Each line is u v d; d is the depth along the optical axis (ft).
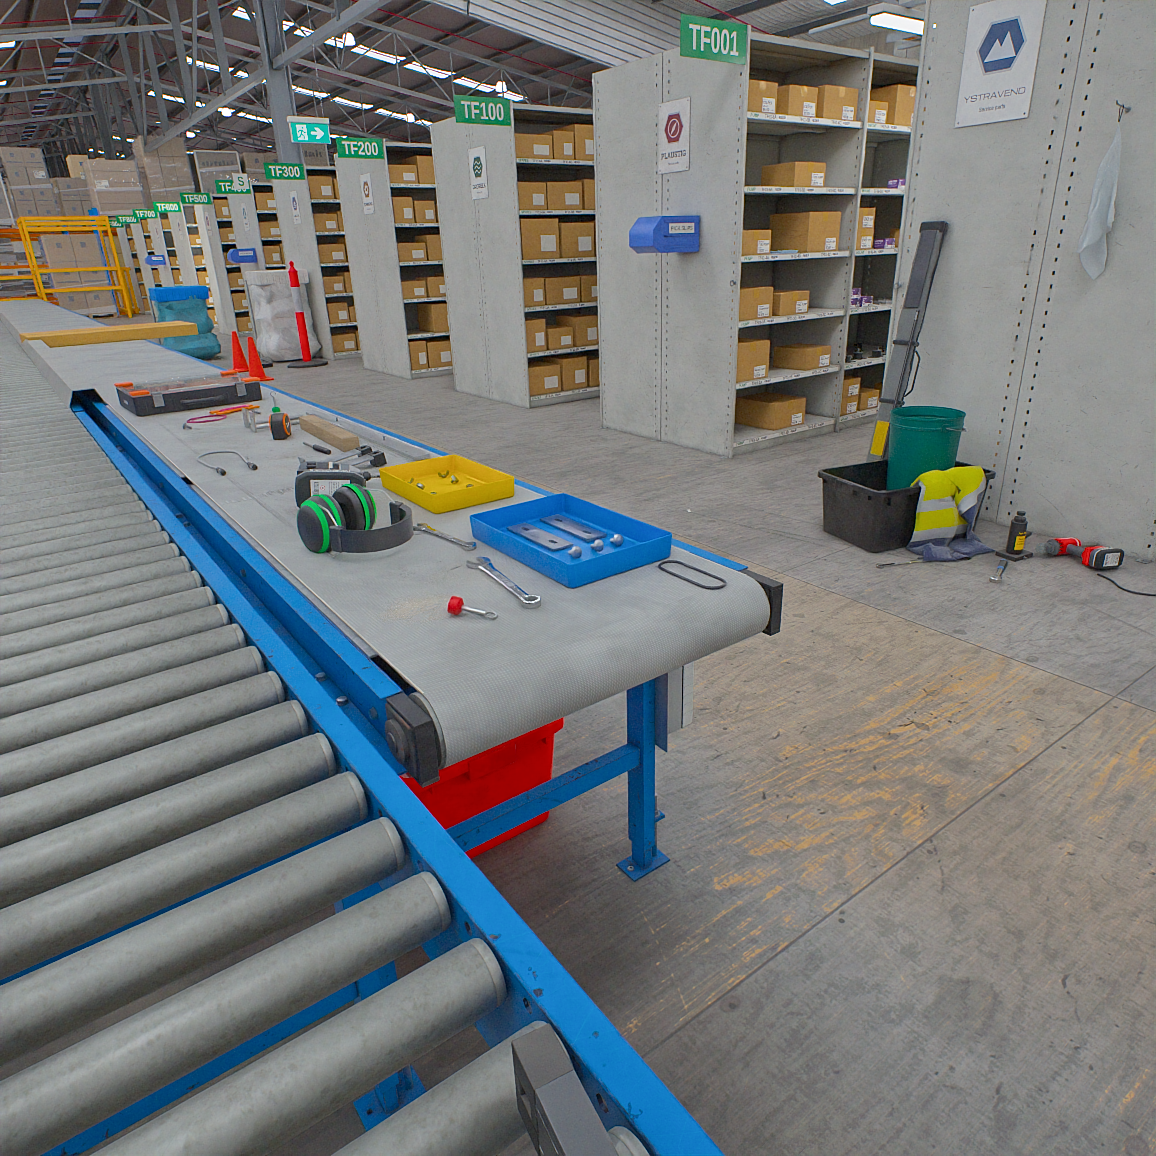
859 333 20.123
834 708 7.215
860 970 4.628
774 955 4.745
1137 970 4.565
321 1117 1.601
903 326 11.550
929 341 11.774
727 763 6.508
